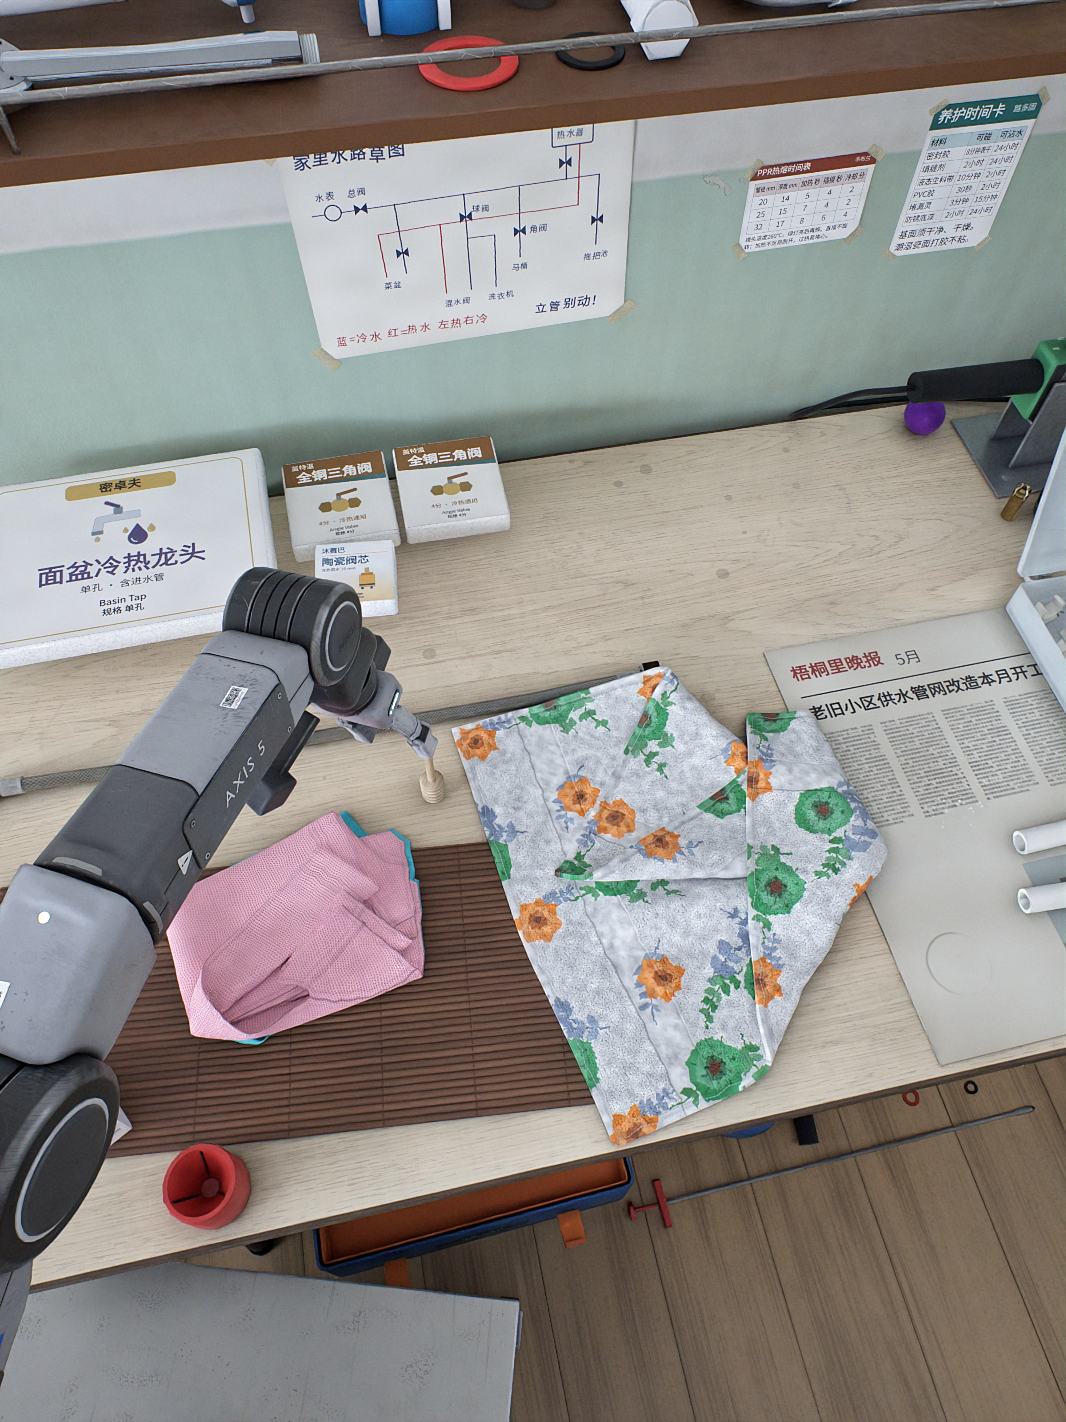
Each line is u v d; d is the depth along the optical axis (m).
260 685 0.505
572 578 1.019
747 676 0.958
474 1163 0.731
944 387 0.989
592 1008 0.784
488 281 0.950
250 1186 0.717
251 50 0.616
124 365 0.945
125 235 0.843
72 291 0.874
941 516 1.067
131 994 0.443
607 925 0.816
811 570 1.027
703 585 1.016
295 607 0.541
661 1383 1.276
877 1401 1.268
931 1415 1.261
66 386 0.950
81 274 0.863
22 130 0.606
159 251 0.861
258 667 0.512
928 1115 1.448
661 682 0.907
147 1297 0.820
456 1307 0.818
